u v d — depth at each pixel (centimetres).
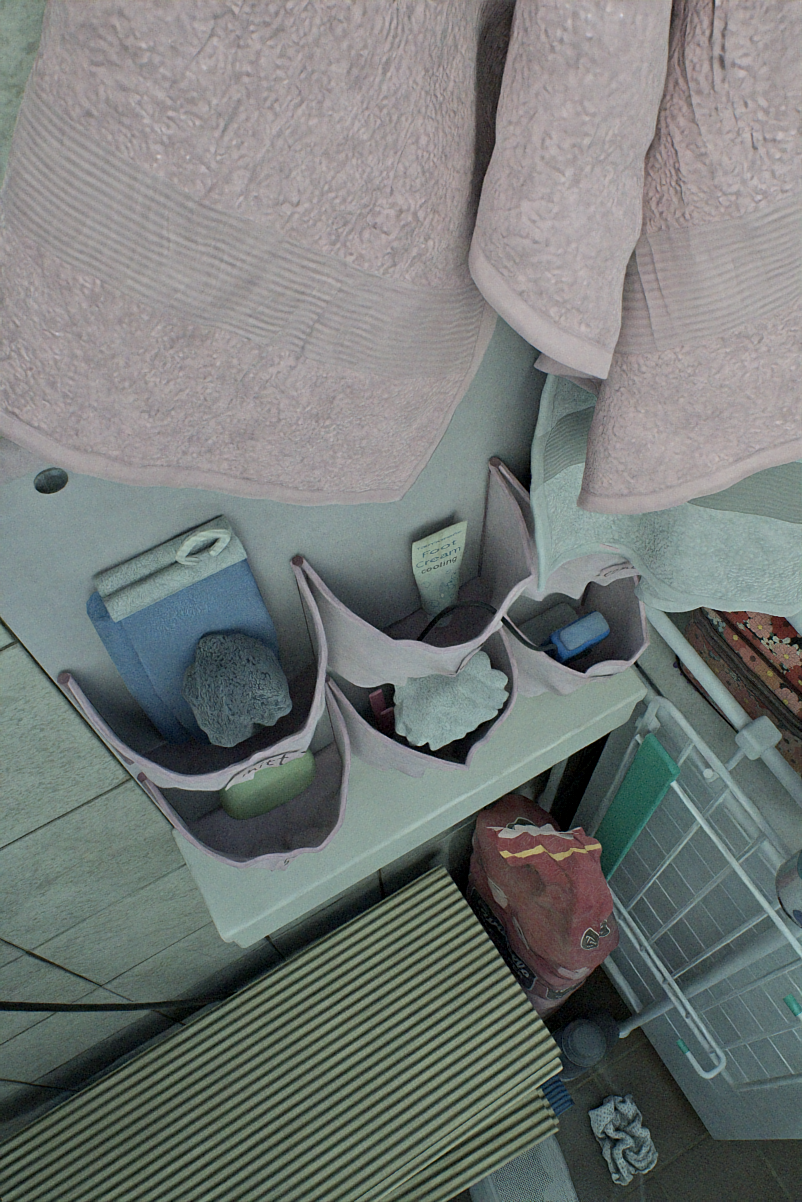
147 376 30.3
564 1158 147.1
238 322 29.7
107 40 22.8
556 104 24.5
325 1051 112.1
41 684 51.6
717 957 106.0
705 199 27.4
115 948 91.4
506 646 67.5
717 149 26.2
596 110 24.4
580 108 24.3
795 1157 146.3
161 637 48.1
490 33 30.5
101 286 27.6
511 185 26.5
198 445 33.5
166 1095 110.4
